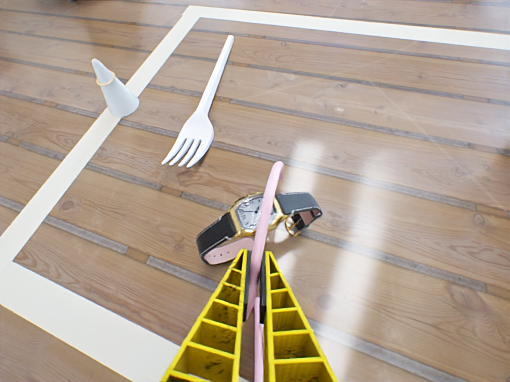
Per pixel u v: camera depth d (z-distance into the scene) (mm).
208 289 184
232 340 91
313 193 213
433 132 231
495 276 169
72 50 369
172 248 203
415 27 309
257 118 262
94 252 208
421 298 167
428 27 307
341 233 194
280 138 246
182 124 270
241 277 112
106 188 239
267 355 85
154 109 286
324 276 180
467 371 146
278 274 115
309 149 236
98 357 170
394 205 200
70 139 277
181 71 316
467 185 202
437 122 236
